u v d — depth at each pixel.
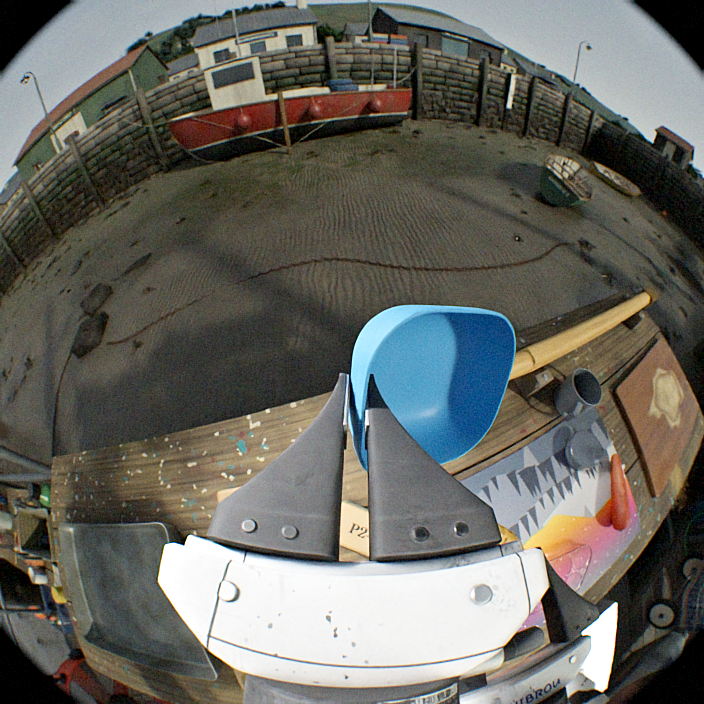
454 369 0.170
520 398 0.410
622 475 0.264
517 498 0.314
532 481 0.324
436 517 0.063
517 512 0.301
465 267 3.114
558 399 0.382
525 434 0.373
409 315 0.100
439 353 0.164
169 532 0.272
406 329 0.148
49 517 0.317
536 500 0.305
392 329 0.100
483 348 0.154
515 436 0.373
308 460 0.083
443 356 0.166
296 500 0.069
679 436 0.271
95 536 0.259
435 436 0.167
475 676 0.053
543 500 0.303
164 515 0.316
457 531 0.058
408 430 0.168
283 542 0.056
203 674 0.129
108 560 0.237
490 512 0.062
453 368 0.170
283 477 0.076
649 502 0.233
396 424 0.099
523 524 0.288
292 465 0.081
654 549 0.555
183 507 0.328
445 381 0.173
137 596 0.210
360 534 0.286
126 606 0.189
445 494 0.070
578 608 0.069
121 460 0.365
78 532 0.251
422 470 0.079
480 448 0.370
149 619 0.187
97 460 0.358
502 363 0.141
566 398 0.359
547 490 0.311
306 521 0.063
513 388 0.422
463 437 0.159
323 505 0.068
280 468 0.079
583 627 0.054
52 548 0.257
